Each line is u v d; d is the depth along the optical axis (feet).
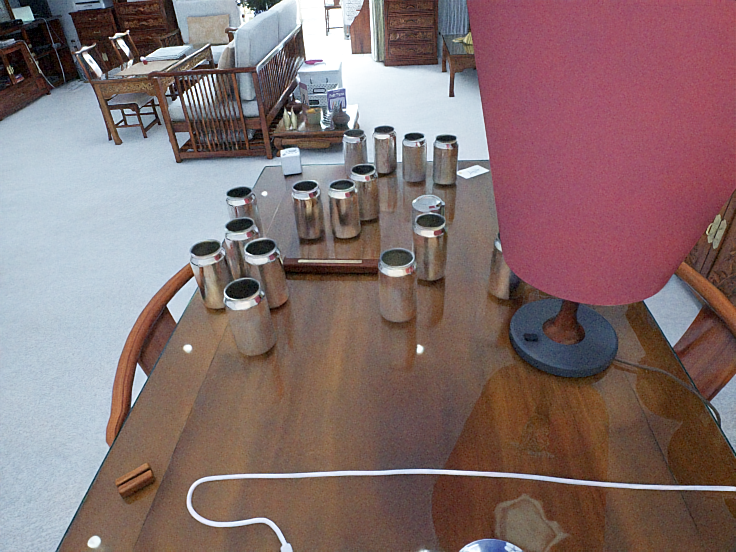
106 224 9.693
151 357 3.010
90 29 18.933
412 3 17.921
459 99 15.189
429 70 18.398
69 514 4.733
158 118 14.602
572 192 1.628
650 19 1.163
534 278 2.044
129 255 8.677
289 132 11.669
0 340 6.952
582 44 1.286
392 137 4.198
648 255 1.738
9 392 6.109
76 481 5.035
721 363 2.791
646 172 1.471
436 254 2.924
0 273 8.433
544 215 1.776
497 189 2.000
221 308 2.959
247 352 2.571
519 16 1.373
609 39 1.239
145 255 8.647
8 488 4.986
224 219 9.575
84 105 17.300
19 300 7.739
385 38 18.693
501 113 1.682
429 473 1.996
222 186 10.837
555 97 1.442
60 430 5.588
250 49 10.610
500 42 1.498
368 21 20.640
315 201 3.364
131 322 7.143
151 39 19.094
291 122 11.691
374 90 16.497
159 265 8.356
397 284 2.574
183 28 17.762
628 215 1.605
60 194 11.034
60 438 5.495
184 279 3.355
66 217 10.058
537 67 1.424
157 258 8.543
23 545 4.483
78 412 5.799
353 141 4.144
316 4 31.085
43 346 6.802
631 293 1.907
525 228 1.906
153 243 8.974
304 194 3.322
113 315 7.299
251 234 2.956
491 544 1.403
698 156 1.413
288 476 2.011
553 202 1.707
